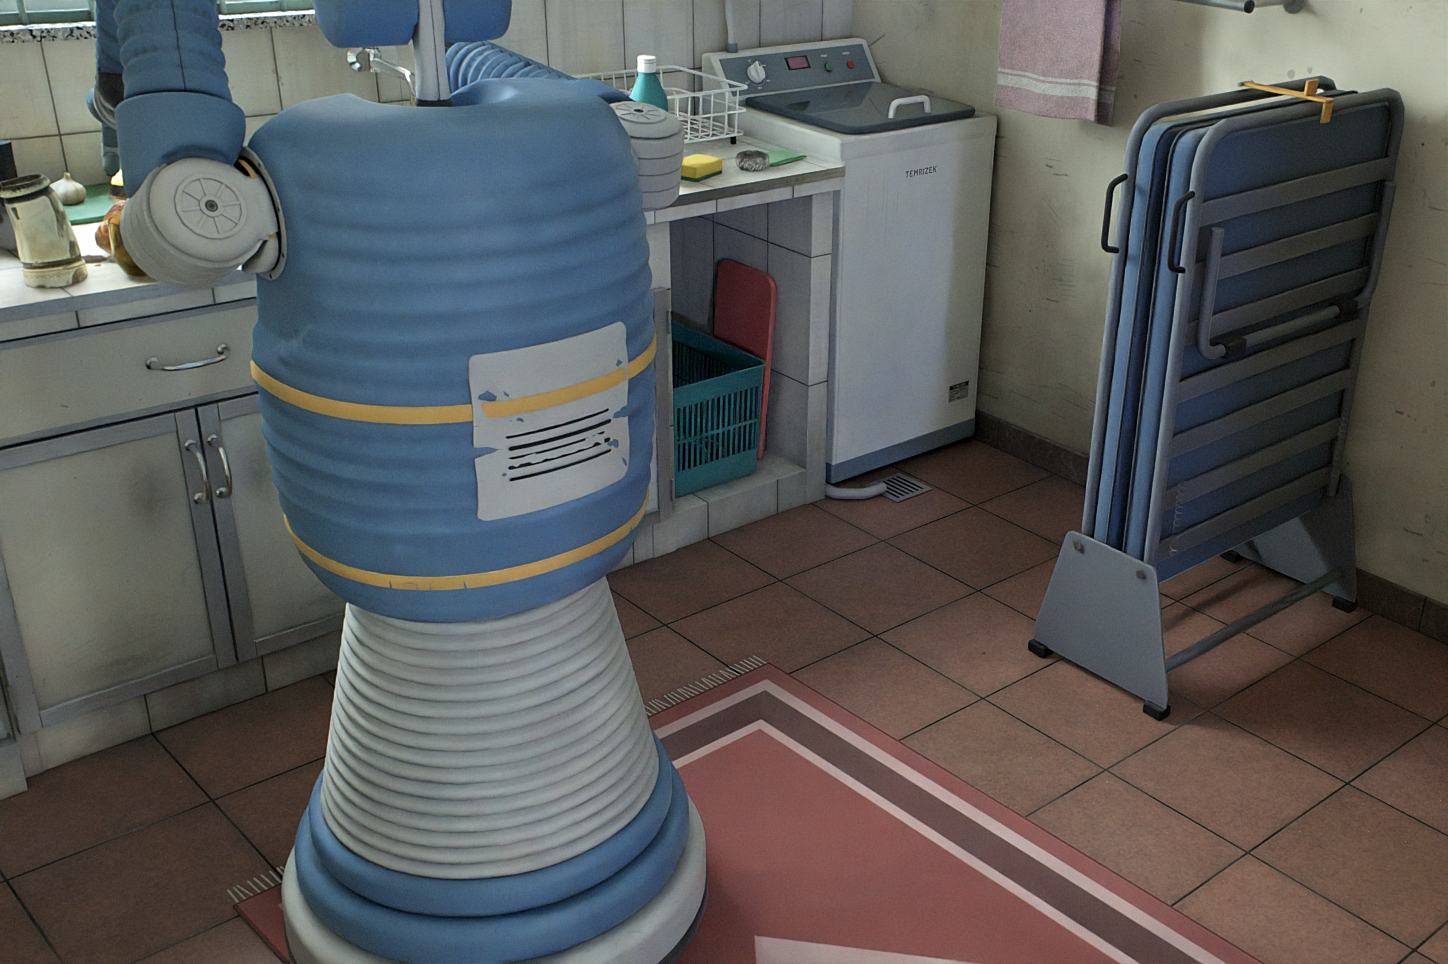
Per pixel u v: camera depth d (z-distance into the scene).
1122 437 2.825
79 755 2.658
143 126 1.652
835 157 3.409
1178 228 2.608
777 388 3.632
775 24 3.840
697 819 2.381
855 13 3.986
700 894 2.306
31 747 2.593
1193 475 2.892
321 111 1.716
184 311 2.492
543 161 1.732
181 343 2.507
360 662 2.036
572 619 2.048
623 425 1.923
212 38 1.724
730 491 3.515
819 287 3.461
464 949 2.041
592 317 1.823
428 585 1.862
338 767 2.092
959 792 2.674
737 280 3.598
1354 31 3.017
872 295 3.609
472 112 1.743
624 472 1.959
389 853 2.063
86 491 2.493
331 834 2.118
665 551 3.415
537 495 1.855
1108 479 2.873
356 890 2.075
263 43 3.008
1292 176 2.777
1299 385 3.050
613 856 2.123
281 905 2.345
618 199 1.834
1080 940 2.354
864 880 2.454
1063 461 3.870
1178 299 2.640
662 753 2.324
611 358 1.867
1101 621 2.967
